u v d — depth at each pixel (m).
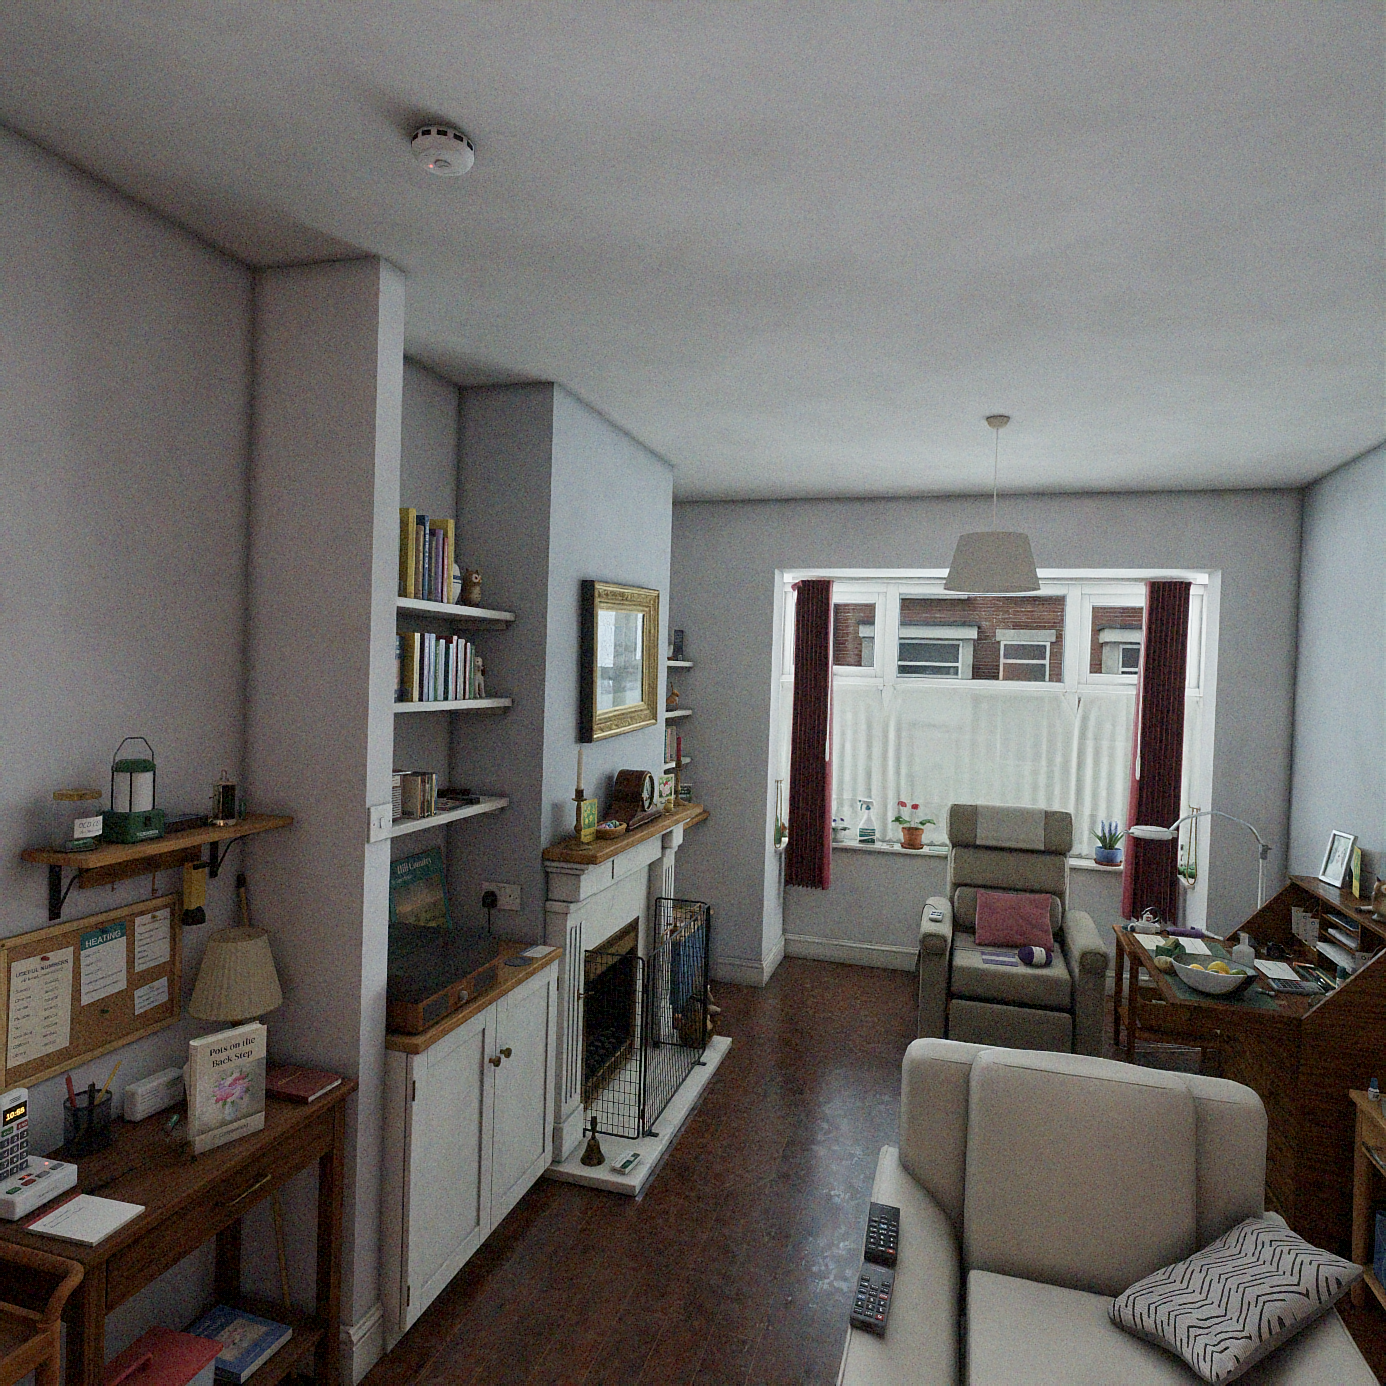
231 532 2.220
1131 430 3.436
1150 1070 2.018
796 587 5.414
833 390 3.069
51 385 1.775
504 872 3.141
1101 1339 1.753
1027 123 1.562
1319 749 4.007
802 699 5.466
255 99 1.566
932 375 2.884
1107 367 2.758
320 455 2.213
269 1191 1.912
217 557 2.182
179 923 2.095
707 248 2.065
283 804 2.252
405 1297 2.287
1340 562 3.857
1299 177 1.700
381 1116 2.290
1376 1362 2.386
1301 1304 1.670
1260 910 3.602
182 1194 1.670
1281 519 4.356
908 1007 4.833
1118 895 5.124
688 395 3.179
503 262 2.172
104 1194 1.662
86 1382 1.514
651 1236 2.815
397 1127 2.287
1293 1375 1.604
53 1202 1.633
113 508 1.913
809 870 5.471
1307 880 3.492
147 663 2.006
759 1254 2.745
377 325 2.164
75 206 1.809
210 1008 2.050
